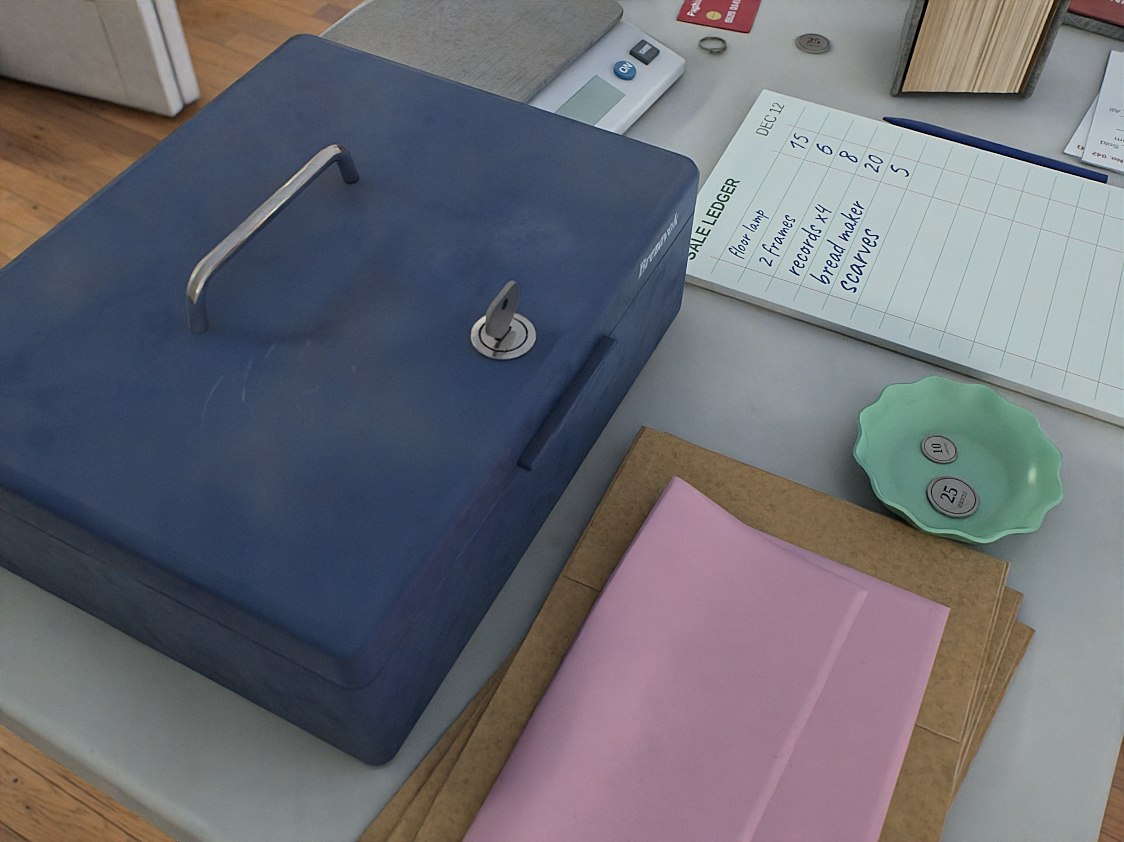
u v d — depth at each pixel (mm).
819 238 628
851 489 524
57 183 1804
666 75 716
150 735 440
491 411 418
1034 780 435
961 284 606
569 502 516
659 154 522
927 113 719
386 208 493
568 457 496
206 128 528
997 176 667
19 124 1903
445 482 397
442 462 402
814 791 421
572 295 459
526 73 679
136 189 498
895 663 454
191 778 429
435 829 410
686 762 427
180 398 419
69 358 431
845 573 480
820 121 700
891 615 468
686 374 569
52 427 409
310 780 429
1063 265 617
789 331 590
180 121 1918
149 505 388
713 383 565
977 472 525
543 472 469
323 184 503
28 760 1186
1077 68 756
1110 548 505
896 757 429
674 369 571
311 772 431
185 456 402
